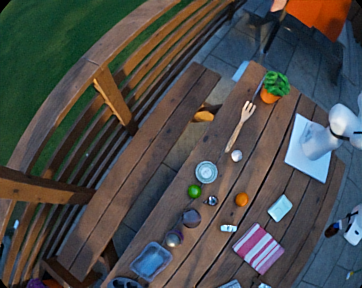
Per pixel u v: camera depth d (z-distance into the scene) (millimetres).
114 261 1089
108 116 1161
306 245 1089
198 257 812
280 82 854
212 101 1842
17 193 546
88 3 2340
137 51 1028
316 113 1013
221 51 2014
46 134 677
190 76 1408
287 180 908
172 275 805
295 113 1007
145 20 838
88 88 1876
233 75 1928
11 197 517
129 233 1521
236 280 751
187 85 1387
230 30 2119
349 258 1389
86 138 1064
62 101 715
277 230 842
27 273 936
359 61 2175
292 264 1057
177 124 1307
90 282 1161
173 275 789
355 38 2379
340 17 623
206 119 1461
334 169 1239
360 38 2073
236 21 2177
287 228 852
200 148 946
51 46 2084
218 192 893
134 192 1189
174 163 1685
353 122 568
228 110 1000
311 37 1667
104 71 844
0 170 467
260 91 1037
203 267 798
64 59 2001
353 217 396
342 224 463
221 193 892
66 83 739
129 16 850
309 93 1909
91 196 1239
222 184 903
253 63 1089
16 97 1872
